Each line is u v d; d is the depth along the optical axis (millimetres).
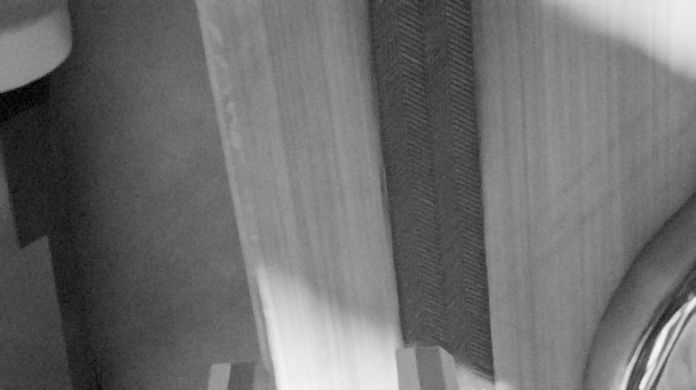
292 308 327
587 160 325
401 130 306
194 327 1270
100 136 1151
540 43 306
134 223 1200
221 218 1218
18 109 927
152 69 1131
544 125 318
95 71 1120
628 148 326
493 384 351
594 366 351
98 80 1125
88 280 1218
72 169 1160
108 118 1144
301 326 330
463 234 326
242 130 300
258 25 288
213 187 1200
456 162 314
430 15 291
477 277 333
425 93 302
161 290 1241
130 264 1220
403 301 332
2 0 1011
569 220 333
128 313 1245
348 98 302
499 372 352
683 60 318
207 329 1274
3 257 975
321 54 295
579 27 307
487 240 330
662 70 318
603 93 317
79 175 1164
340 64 297
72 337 1029
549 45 307
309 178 310
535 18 303
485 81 308
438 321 337
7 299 992
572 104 317
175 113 1156
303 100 300
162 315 1255
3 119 911
